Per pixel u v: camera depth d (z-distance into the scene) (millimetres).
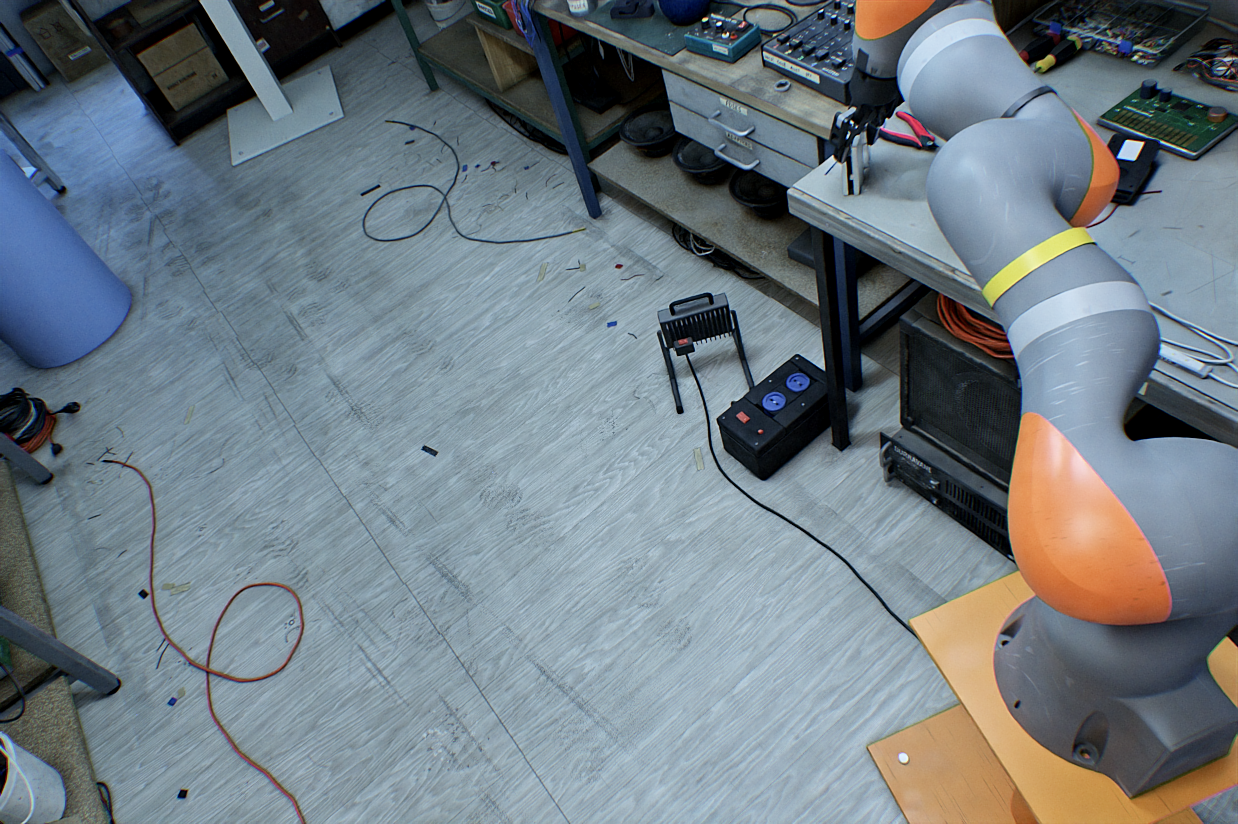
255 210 3632
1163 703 950
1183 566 778
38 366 3315
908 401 1863
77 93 4950
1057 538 825
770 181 2459
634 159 2807
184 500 2673
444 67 3577
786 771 1741
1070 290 902
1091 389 859
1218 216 1300
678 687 1905
